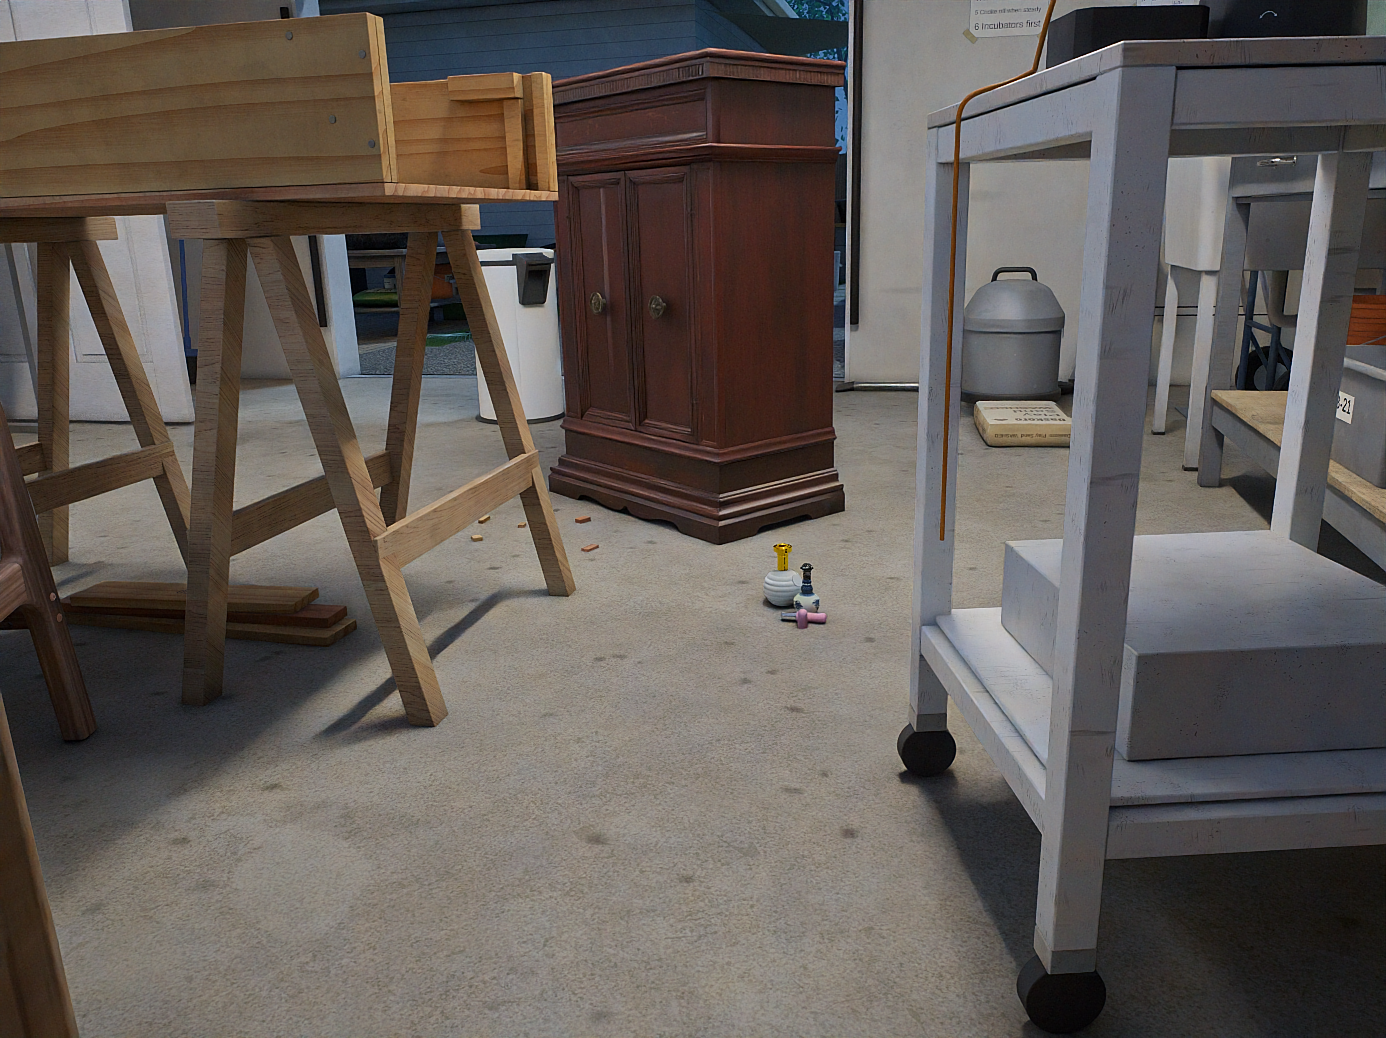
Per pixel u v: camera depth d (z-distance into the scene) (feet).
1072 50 2.893
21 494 4.474
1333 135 3.730
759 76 7.048
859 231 14.119
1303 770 2.936
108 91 4.420
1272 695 2.970
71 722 4.843
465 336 21.672
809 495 8.090
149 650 5.948
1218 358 8.480
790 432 8.000
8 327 13.211
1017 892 3.614
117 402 13.129
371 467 6.426
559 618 6.254
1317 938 3.346
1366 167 3.761
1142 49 2.253
